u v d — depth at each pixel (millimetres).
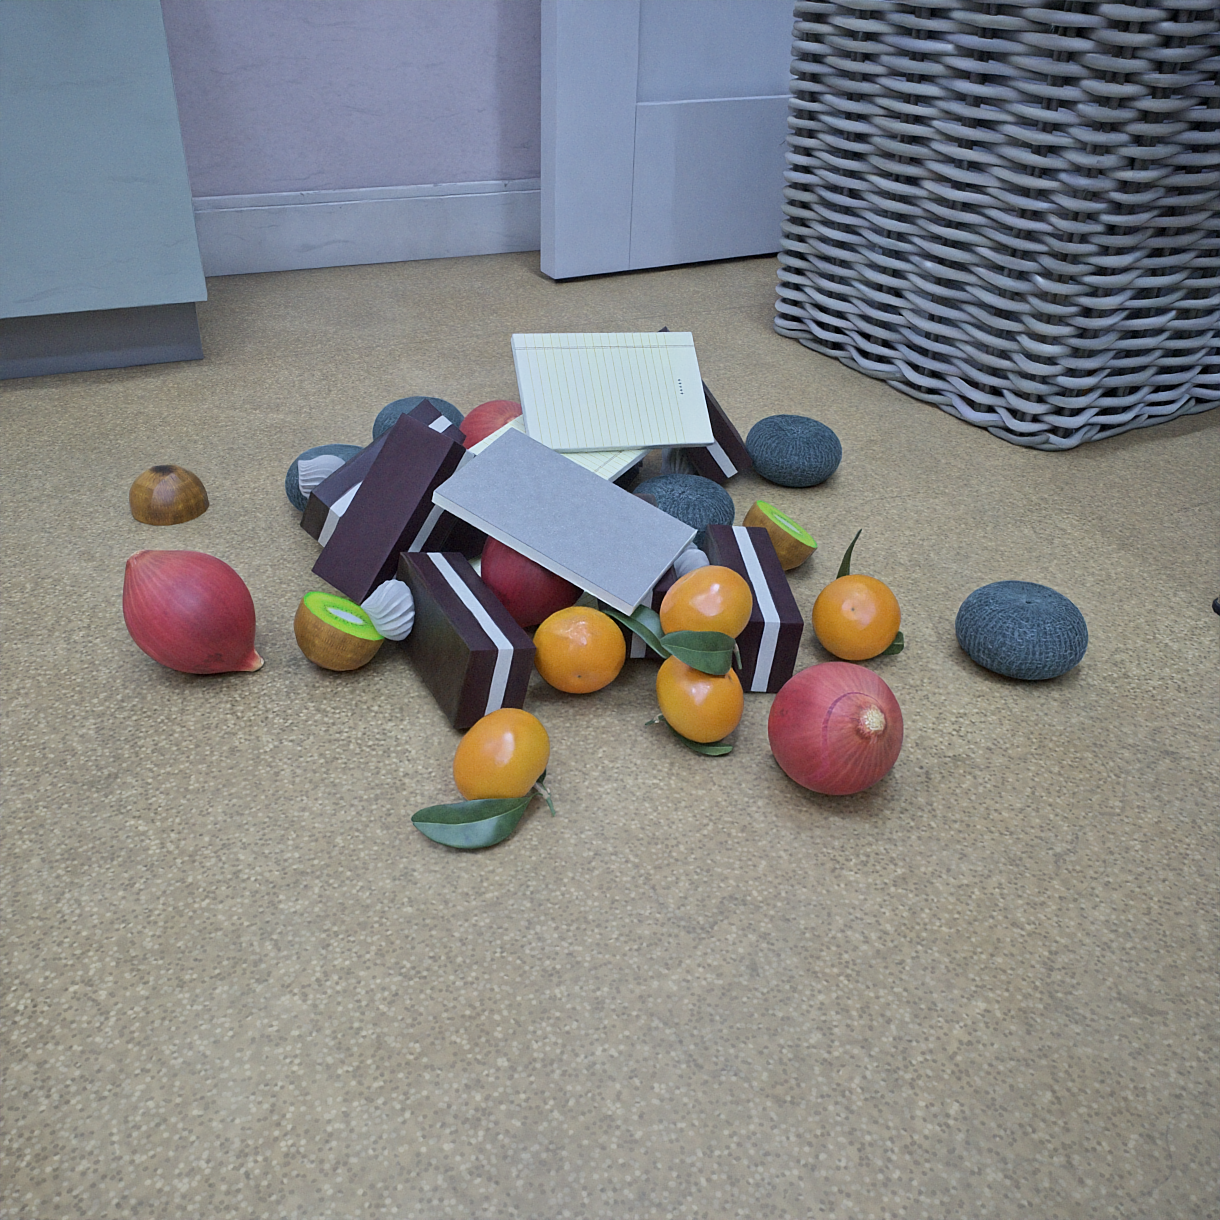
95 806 590
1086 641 708
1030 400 1004
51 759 620
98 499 880
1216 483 971
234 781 610
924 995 505
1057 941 534
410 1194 421
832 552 846
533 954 517
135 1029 477
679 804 606
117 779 608
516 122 1449
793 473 915
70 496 883
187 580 650
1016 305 982
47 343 1079
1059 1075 473
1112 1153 444
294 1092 455
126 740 636
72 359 1095
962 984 511
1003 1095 464
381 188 1416
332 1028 481
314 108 1346
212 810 590
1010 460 998
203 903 537
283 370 1125
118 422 1005
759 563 722
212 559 672
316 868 558
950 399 1079
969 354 1042
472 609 660
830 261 1201
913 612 778
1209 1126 455
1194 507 930
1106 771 641
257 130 1334
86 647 711
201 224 1347
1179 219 931
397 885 550
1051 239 932
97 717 653
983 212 992
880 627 699
